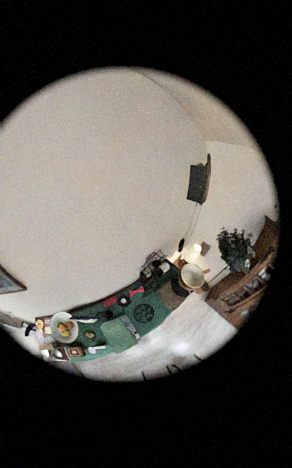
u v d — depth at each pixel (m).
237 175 0.382
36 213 0.187
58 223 0.242
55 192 0.201
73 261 0.334
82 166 0.210
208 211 1.004
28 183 0.139
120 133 0.205
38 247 0.223
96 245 0.366
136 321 0.448
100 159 0.226
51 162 0.155
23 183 0.128
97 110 0.122
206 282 1.018
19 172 0.106
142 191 0.372
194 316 0.661
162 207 0.509
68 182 0.210
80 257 0.346
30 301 0.242
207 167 0.389
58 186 0.199
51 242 0.249
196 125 0.339
